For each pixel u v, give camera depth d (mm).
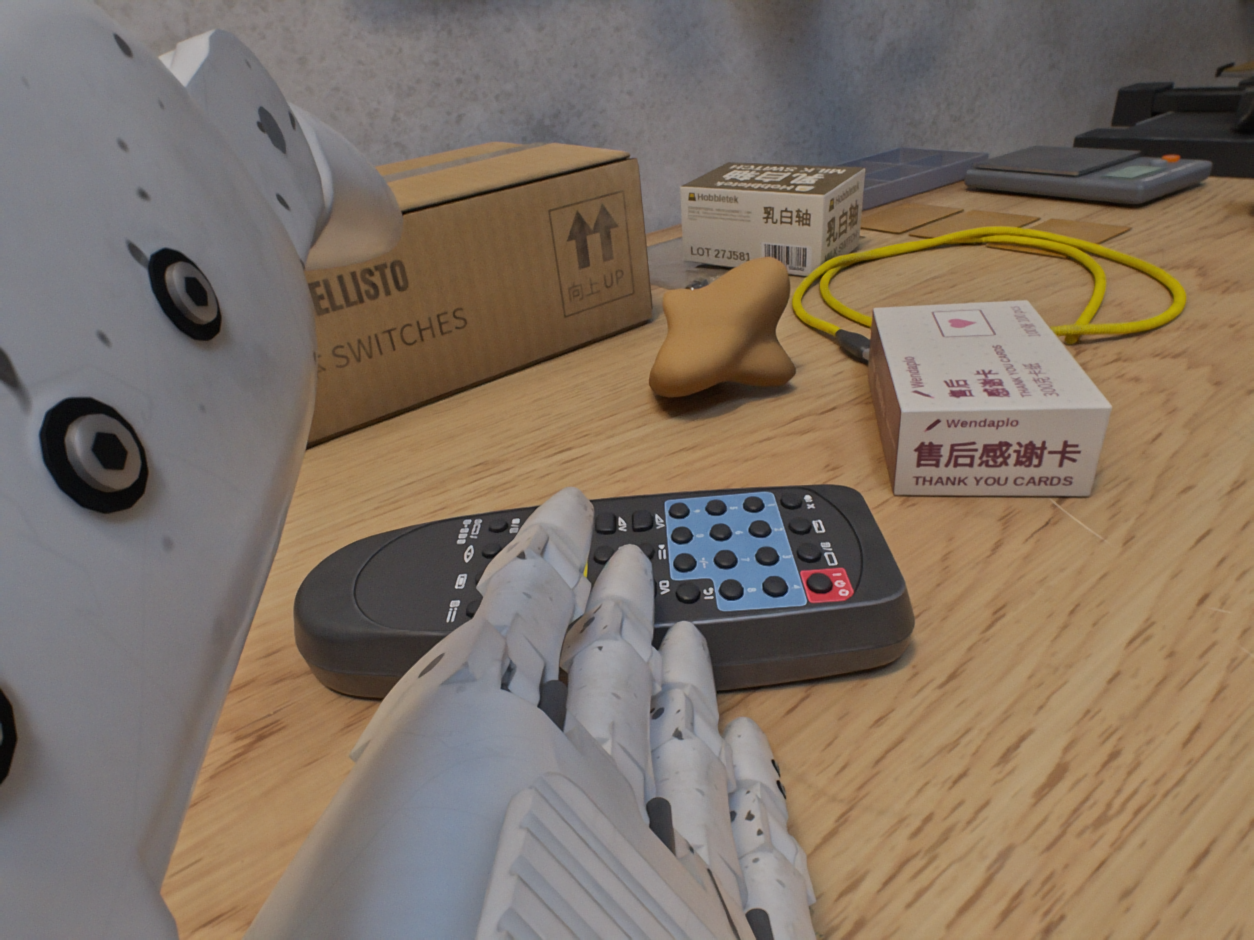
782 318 404
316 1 433
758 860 120
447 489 292
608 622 129
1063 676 181
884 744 171
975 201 558
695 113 600
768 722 180
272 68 433
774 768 149
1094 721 169
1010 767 162
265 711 203
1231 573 204
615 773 81
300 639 200
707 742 133
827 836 154
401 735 67
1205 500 231
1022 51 794
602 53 539
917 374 255
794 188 443
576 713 108
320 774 183
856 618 177
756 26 602
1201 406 277
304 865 55
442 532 224
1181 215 470
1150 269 389
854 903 142
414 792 56
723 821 112
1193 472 244
